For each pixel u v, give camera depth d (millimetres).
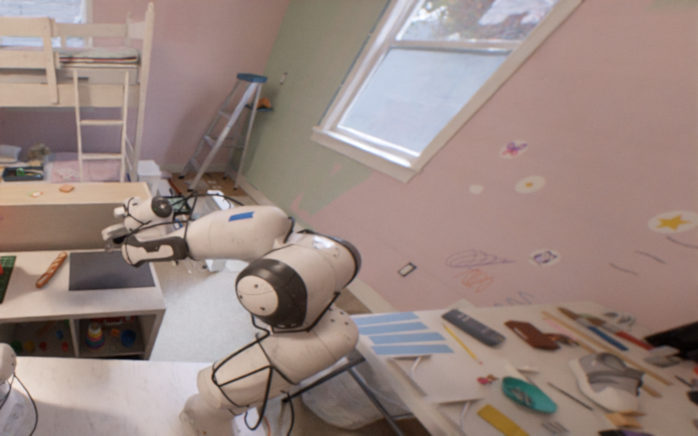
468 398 745
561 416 714
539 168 1182
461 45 1450
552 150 1147
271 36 2723
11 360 603
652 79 939
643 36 951
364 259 1955
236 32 2675
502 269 1302
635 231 981
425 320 950
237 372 525
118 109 3114
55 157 2897
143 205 686
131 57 1872
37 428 806
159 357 1604
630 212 988
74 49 2017
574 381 789
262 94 2979
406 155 1722
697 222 880
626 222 996
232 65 2882
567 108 1107
